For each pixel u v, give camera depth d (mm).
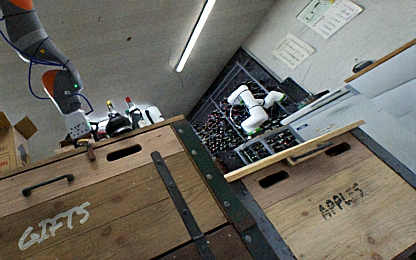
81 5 1522
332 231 599
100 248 500
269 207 632
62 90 685
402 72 791
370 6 1642
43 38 623
